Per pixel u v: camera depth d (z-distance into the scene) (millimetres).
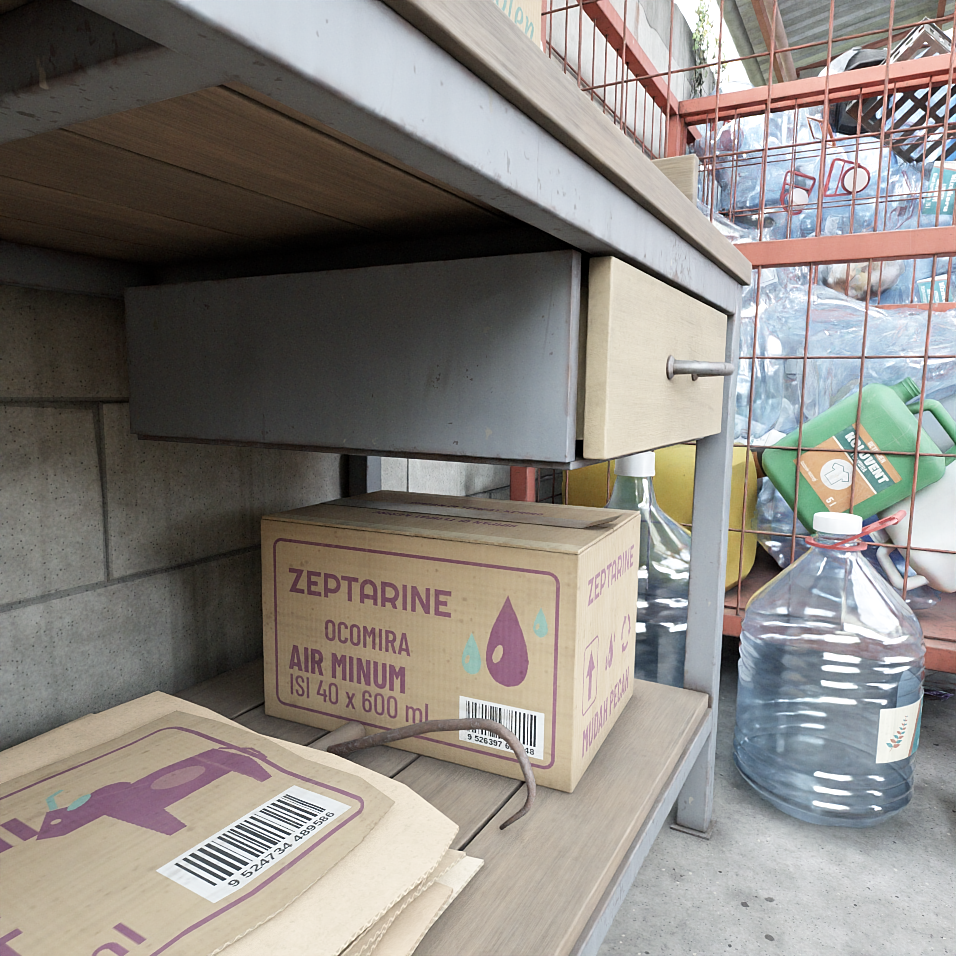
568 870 589
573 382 504
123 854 493
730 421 902
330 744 731
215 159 436
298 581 816
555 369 502
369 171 455
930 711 1359
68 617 805
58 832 516
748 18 5233
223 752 636
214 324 659
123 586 864
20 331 740
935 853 936
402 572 755
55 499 785
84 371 802
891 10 1089
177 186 496
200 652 970
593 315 503
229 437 664
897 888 869
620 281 509
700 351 745
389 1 255
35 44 258
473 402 536
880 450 1162
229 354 654
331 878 482
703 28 2910
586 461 539
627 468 1149
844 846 948
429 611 746
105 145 415
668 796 747
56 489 785
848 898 850
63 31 250
